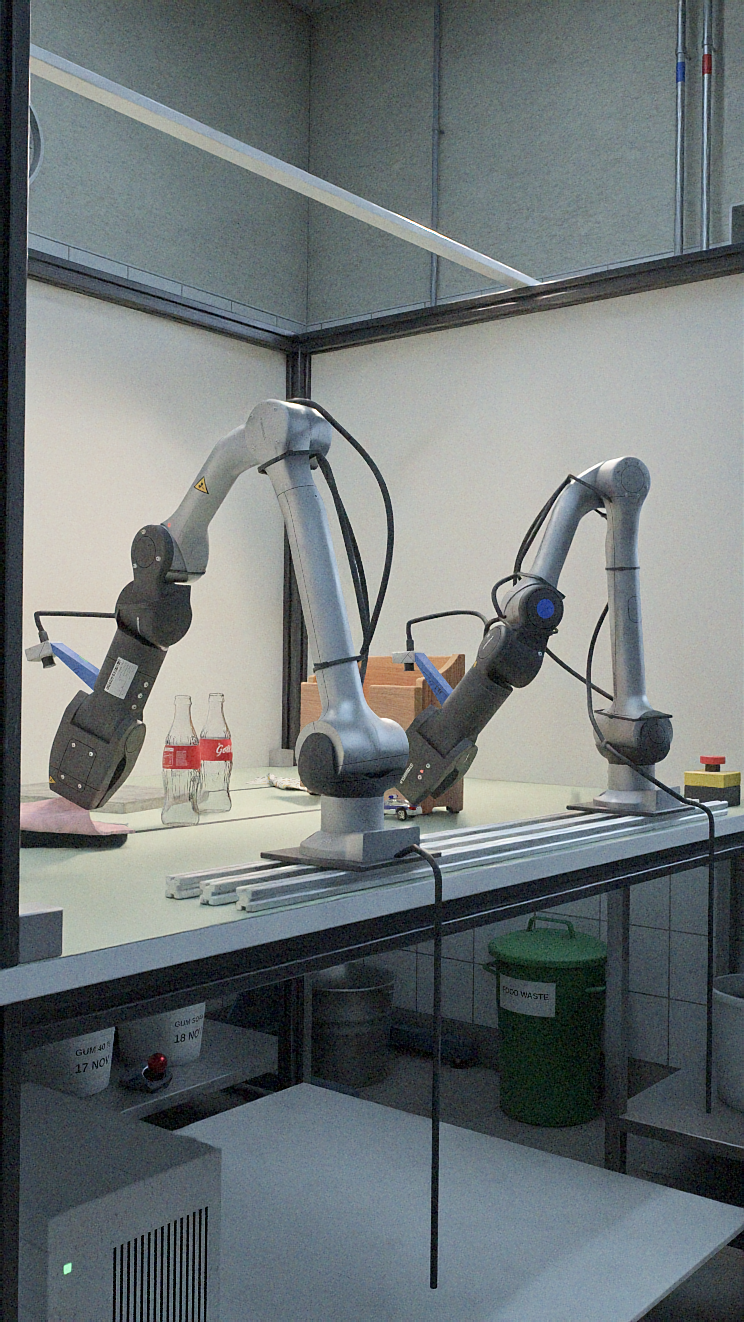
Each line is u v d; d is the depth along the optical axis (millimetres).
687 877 3231
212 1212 1532
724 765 2166
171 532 1455
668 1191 2193
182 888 1174
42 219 3222
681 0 3196
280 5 3922
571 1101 3136
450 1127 2486
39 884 1240
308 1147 2373
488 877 1380
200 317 2502
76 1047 2706
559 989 3117
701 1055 3204
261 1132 2447
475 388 2493
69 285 2270
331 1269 1895
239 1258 1926
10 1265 915
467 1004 3637
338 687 1293
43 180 3223
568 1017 3121
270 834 1628
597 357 2325
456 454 2520
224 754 1851
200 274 3662
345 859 1250
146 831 1640
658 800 1726
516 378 2434
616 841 1610
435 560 2550
